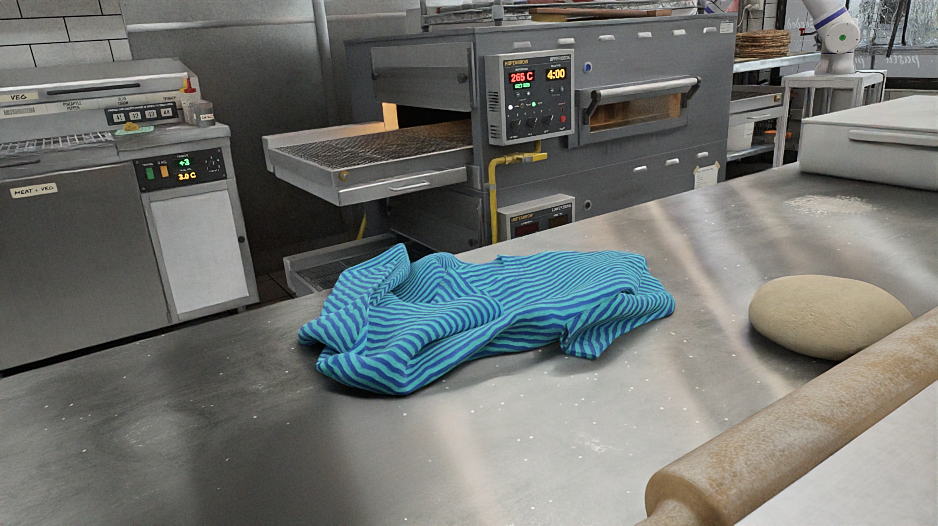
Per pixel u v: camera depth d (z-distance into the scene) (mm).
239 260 2559
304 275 2497
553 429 427
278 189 3380
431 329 497
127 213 2270
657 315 573
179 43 2945
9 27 2590
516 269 655
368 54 2568
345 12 3331
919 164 917
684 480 277
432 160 2029
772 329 508
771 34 4123
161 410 483
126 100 2534
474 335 502
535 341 526
